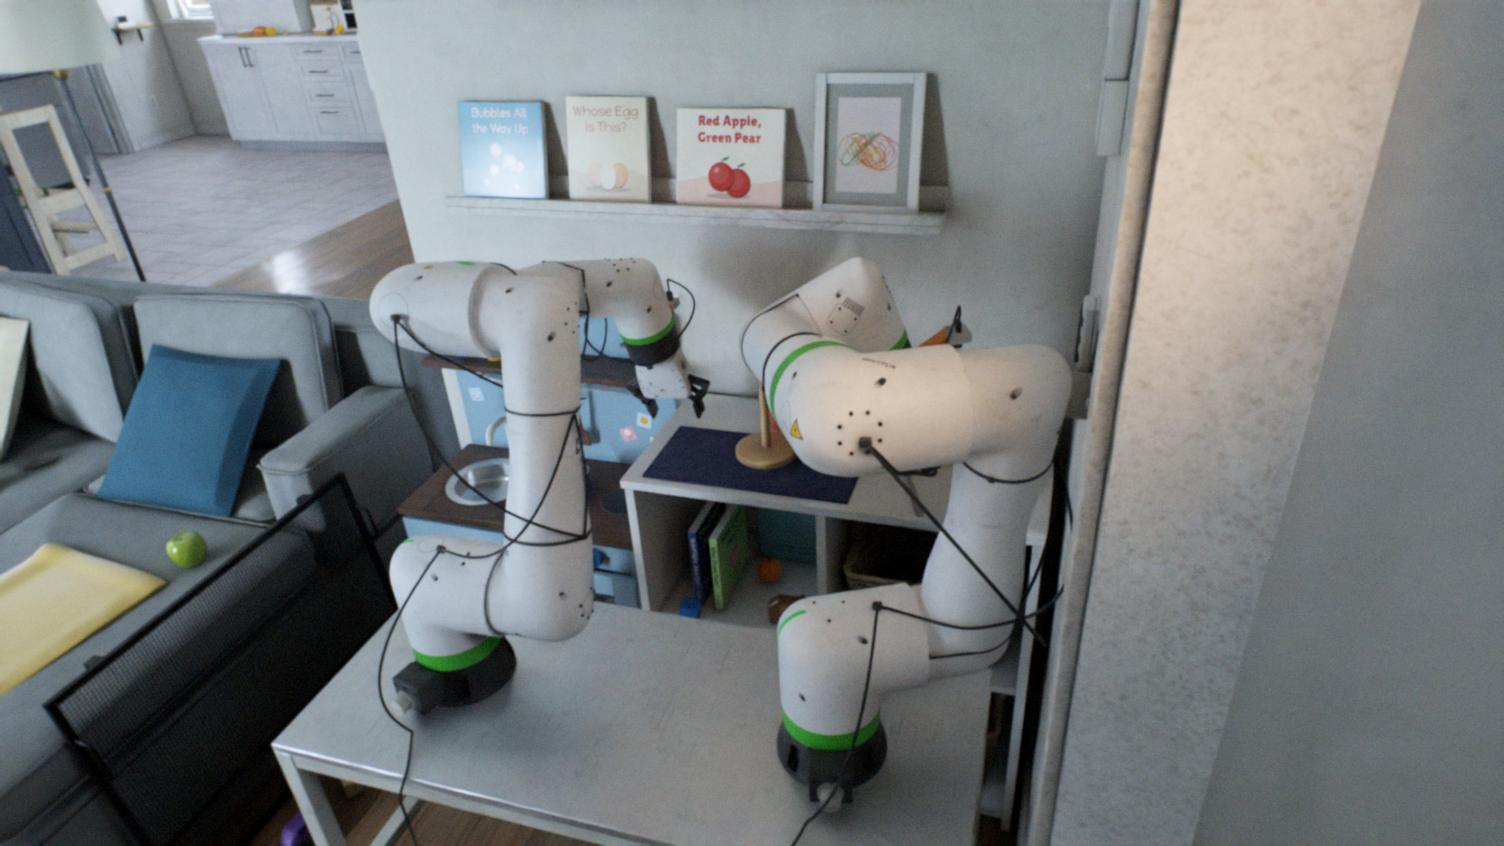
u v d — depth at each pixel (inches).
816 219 66.09
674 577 79.40
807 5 63.05
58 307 98.54
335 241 223.28
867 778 49.97
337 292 192.44
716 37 65.97
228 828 76.12
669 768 51.59
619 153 70.99
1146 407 26.44
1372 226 24.78
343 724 55.79
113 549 85.28
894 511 63.54
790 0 63.23
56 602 77.99
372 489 93.55
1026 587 76.93
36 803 64.61
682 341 79.26
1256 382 25.14
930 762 50.94
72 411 102.93
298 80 297.63
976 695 54.94
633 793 50.28
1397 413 26.90
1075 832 35.46
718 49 66.34
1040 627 82.17
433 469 103.64
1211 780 35.52
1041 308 68.20
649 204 69.80
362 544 89.77
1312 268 23.34
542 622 51.44
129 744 71.80
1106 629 30.53
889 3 61.41
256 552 84.02
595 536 76.62
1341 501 28.67
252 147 320.00
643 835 47.99
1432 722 31.39
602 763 52.16
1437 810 33.03
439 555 53.36
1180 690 30.79
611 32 68.15
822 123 65.26
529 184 74.08
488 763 52.61
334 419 92.03
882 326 52.89
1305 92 21.57
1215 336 24.89
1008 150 63.57
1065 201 64.03
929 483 66.26
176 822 75.52
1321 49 21.08
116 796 67.20
